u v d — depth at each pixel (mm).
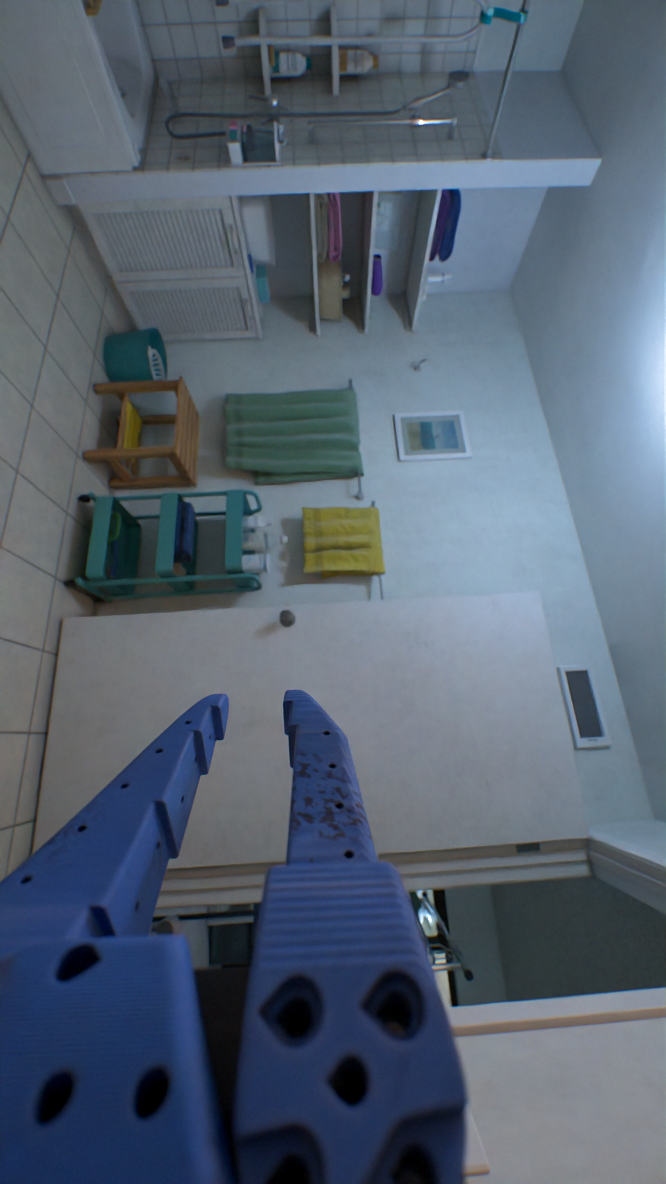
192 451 2219
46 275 1780
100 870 65
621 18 1665
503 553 2164
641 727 1809
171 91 1811
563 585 2108
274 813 1544
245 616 1763
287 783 1574
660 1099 467
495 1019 601
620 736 1872
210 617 1761
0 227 1525
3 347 1514
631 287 1717
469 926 3727
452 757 1605
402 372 2558
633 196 1673
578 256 2047
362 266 2544
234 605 2065
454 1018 609
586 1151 416
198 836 1519
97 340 2176
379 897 52
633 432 1759
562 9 1901
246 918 3368
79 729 1625
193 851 1505
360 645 1730
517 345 2636
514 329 2682
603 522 1986
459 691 1678
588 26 1860
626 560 1846
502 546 2177
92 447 2076
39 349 1713
